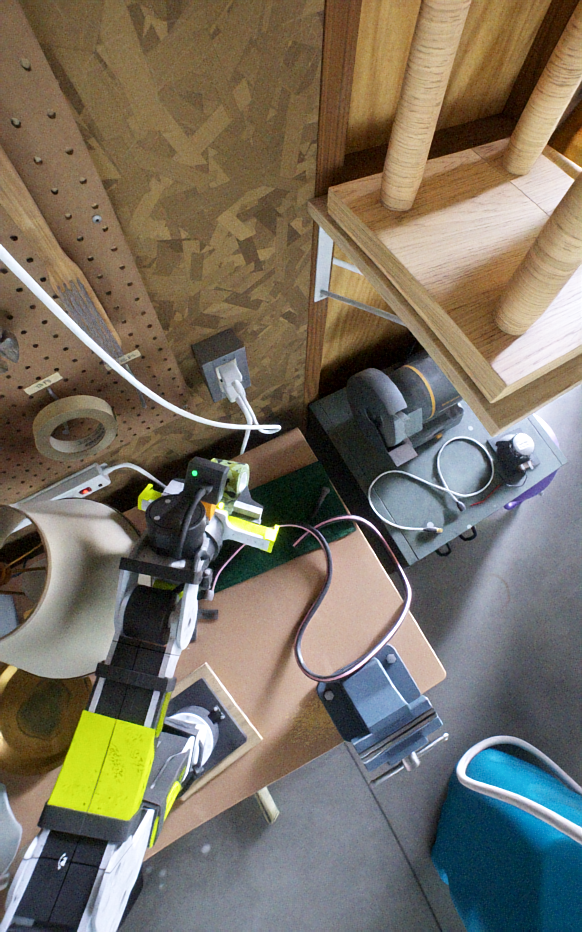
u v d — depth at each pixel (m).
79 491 0.747
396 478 0.935
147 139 0.331
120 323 0.474
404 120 0.332
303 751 0.694
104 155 0.325
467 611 1.573
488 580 1.618
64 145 0.286
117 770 0.312
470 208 0.426
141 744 0.324
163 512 0.418
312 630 0.777
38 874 0.279
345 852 1.261
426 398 0.788
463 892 1.054
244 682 0.739
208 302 0.554
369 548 0.837
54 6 0.246
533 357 0.351
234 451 1.033
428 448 0.963
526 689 1.457
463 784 1.151
